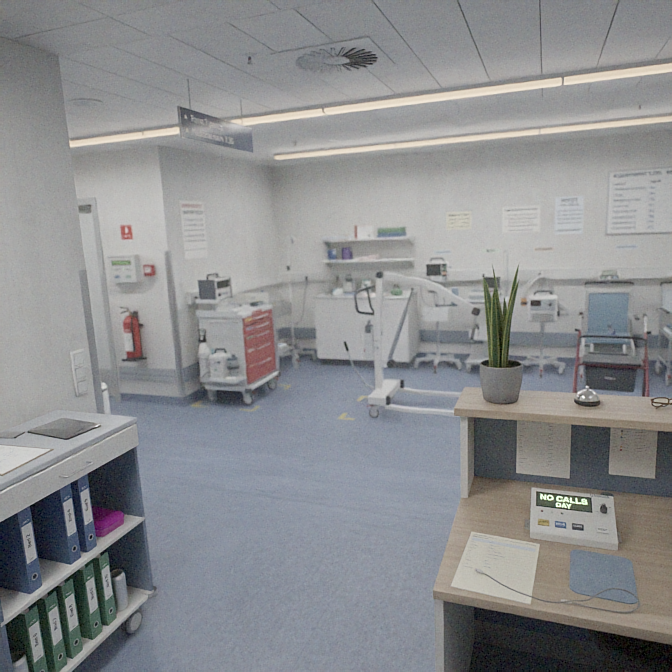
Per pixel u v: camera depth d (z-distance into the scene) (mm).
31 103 2456
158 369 5724
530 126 5225
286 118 3994
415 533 3173
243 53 2674
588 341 5802
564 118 4859
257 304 5900
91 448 2153
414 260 7011
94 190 5609
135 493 2451
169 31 2339
